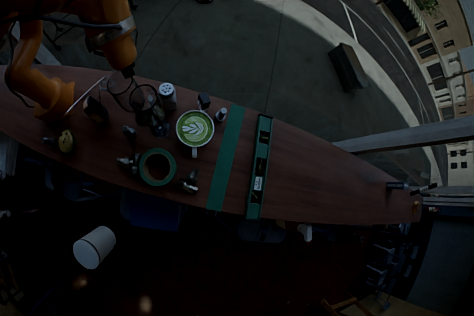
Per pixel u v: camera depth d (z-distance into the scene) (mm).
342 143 809
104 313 1002
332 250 1941
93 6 93
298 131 582
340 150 647
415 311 994
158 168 440
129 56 192
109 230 1182
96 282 1066
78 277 990
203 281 1435
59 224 1011
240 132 516
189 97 477
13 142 365
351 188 660
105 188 1242
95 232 1007
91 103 316
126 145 415
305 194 574
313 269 1844
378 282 1828
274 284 1662
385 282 2487
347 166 657
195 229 1466
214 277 1472
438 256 1338
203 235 1482
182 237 1424
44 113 263
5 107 201
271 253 1672
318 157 603
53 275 836
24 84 140
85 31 122
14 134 243
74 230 1075
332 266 1960
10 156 345
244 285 1556
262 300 1603
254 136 529
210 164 483
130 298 1168
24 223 772
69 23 87
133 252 1265
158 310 1242
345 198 643
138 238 1298
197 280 1419
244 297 1543
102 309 1008
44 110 263
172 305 1301
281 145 556
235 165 505
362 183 692
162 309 1258
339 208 628
